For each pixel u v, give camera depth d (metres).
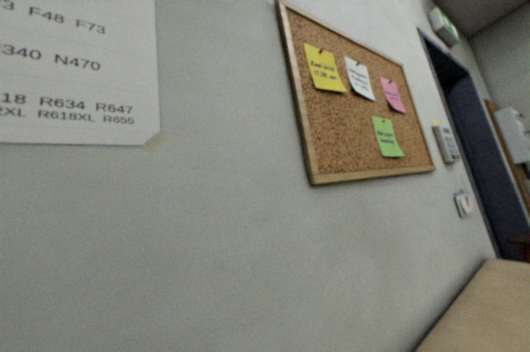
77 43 0.191
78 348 0.146
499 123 1.313
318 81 0.370
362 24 0.574
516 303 0.404
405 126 0.538
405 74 0.624
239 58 0.296
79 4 0.200
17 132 0.156
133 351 0.161
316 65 0.383
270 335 0.222
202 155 0.231
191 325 0.186
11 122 0.155
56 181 0.161
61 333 0.144
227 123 0.258
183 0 0.269
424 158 0.553
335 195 0.335
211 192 0.226
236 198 0.240
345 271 0.305
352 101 0.422
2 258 0.138
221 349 0.194
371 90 0.480
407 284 0.381
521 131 1.241
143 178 0.194
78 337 0.147
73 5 0.197
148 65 0.222
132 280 0.171
